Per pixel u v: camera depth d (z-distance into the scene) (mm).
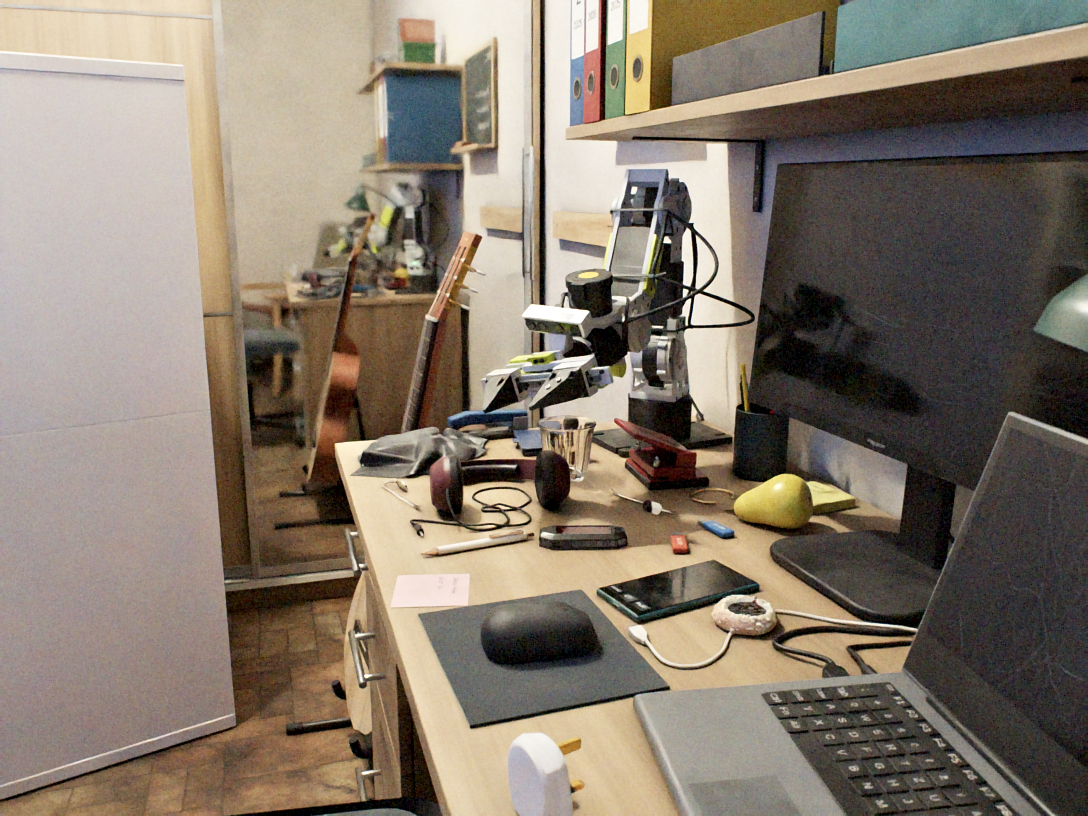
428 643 822
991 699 645
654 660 794
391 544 1051
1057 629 607
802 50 843
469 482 1277
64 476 1680
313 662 2243
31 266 1588
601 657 793
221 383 2394
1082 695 573
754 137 1353
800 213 1057
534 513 1156
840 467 1291
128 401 1721
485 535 1081
